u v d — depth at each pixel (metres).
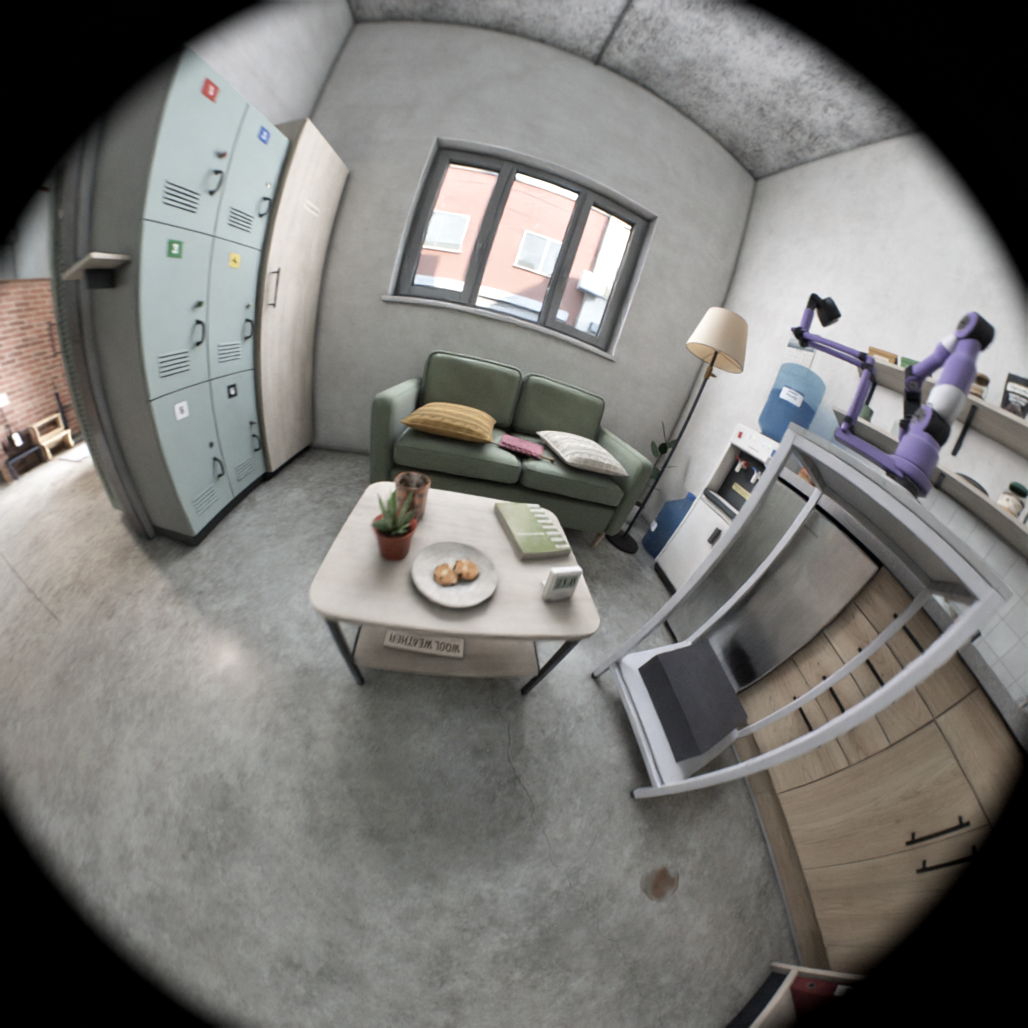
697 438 1.541
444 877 0.244
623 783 0.495
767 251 0.587
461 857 0.294
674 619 1.010
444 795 0.419
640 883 0.227
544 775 0.507
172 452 0.441
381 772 0.421
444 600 0.416
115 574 0.320
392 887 0.193
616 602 1.144
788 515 0.558
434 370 1.171
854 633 0.281
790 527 0.508
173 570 0.520
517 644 0.692
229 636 0.502
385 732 0.508
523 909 0.192
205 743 0.250
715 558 0.452
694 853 0.268
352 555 0.447
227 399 0.661
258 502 0.986
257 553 0.777
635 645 0.651
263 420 0.935
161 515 0.521
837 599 0.350
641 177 0.582
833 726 0.124
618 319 1.343
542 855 0.319
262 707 0.413
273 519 0.943
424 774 0.451
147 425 0.323
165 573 0.490
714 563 0.458
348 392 1.397
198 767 0.193
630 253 1.026
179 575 0.525
